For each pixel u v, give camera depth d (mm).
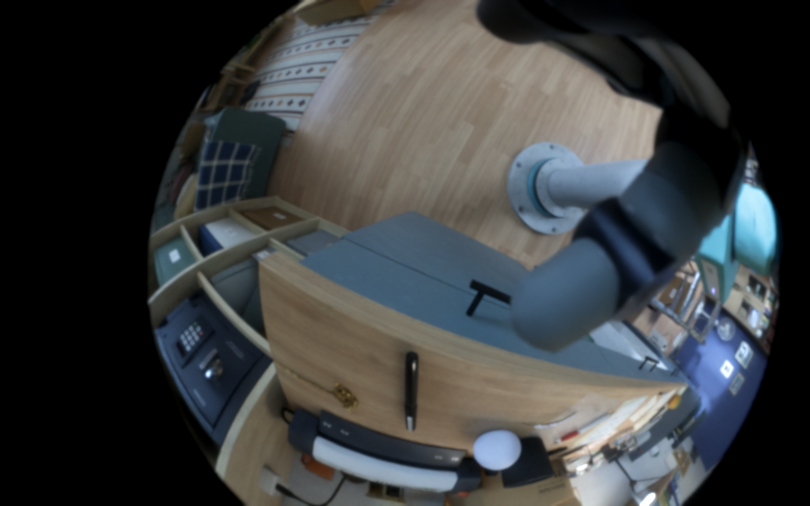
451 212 934
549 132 788
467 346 175
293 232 648
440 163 842
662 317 1361
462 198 911
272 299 129
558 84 661
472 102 725
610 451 364
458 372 164
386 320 154
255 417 118
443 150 818
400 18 394
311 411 206
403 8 332
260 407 139
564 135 791
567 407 212
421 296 246
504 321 292
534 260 1047
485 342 220
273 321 138
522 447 218
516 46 555
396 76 628
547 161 734
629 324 1197
